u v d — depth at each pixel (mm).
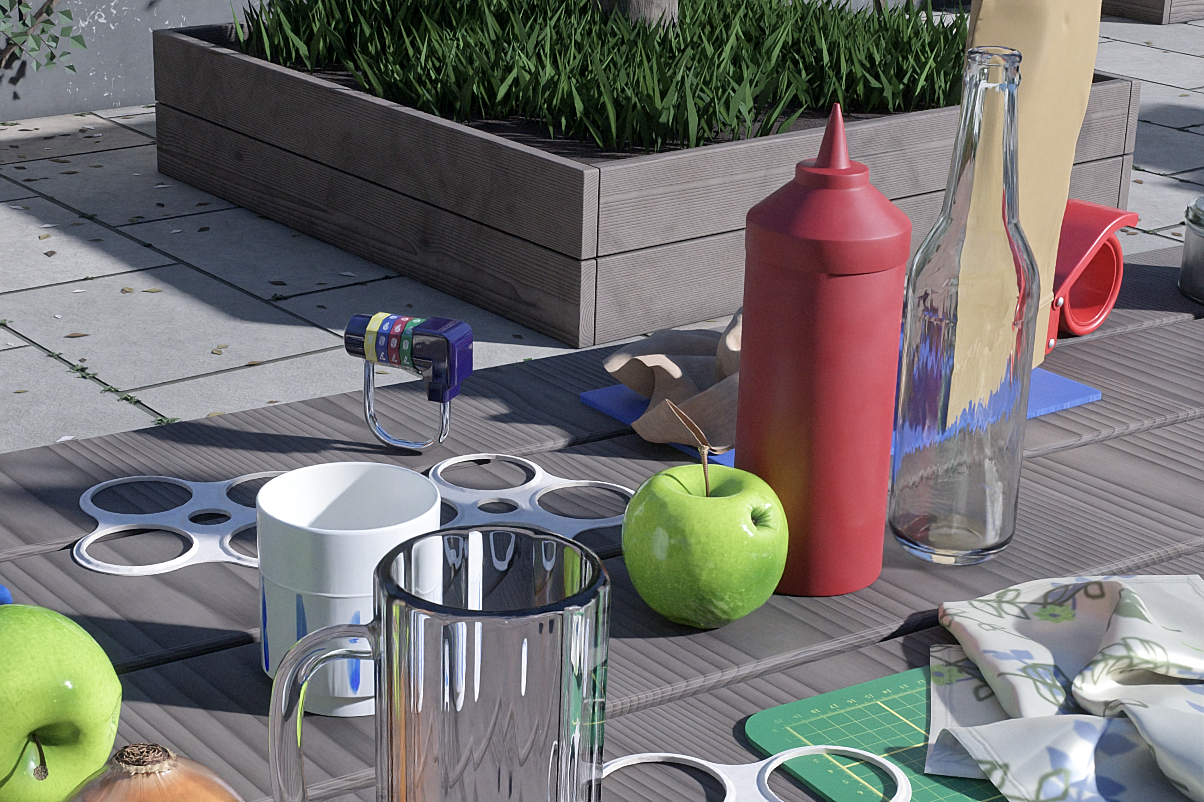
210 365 3652
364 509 999
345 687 944
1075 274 1455
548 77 4206
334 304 3992
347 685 943
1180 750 897
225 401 3490
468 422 1306
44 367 3617
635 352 1324
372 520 1000
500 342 3815
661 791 904
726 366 1282
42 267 4152
